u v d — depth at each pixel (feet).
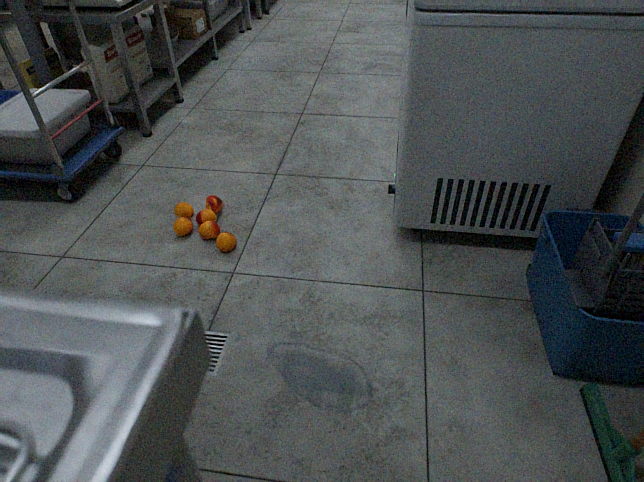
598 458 3.533
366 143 7.549
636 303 3.392
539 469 3.477
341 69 10.265
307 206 6.192
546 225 4.346
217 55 10.885
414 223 5.316
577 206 4.852
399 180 5.021
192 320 0.886
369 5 14.795
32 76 7.721
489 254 5.377
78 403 0.760
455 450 3.599
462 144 4.591
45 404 0.767
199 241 5.655
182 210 5.885
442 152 4.680
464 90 4.241
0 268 5.334
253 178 6.769
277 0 15.554
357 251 5.459
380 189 6.483
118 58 7.563
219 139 7.747
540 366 4.181
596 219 3.592
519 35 3.874
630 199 4.747
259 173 6.887
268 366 4.231
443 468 3.494
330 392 4.012
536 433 3.695
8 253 5.540
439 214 5.182
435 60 4.107
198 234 5.763
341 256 5.395
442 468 3.495
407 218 5.285
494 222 5.138
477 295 4.879
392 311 4.722
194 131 7.996
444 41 3.993
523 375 4.111
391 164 7.013
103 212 6.165
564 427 3.730
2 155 6.117
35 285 5.106
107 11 6.764
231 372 4.187
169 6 12.066
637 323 3.417
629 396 3.934
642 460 3.516
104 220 6.025
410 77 4.279
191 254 5.468
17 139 5.889
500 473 3.459
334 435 3.710
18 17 6.495
